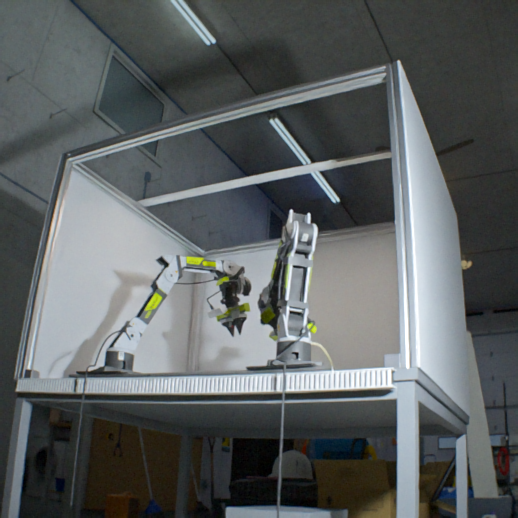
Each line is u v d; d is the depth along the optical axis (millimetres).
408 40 5709
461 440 2072
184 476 2531
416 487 1169
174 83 6587
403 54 5916
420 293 1358
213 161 7628
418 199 1517
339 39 5781
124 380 1562
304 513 1482
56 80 5050
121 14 5537
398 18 5428
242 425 2374
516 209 9011
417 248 1397
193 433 2598
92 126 5466
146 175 6160
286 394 1376
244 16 5542
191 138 7181
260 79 6467
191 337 2822
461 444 2066
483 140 7292
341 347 2497
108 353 1720
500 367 13057
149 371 2493
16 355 4155
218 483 6637
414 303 1310
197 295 2914
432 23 5446
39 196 4689
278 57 6101
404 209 1414
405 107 1551
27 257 4519
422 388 1333
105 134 5639
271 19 5566
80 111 5323
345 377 1285
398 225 1404
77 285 2154
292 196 9070
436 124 7054
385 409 1725
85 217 2244
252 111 1812
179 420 2342
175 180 6727
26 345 1839
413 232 1379
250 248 2868
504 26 5365
